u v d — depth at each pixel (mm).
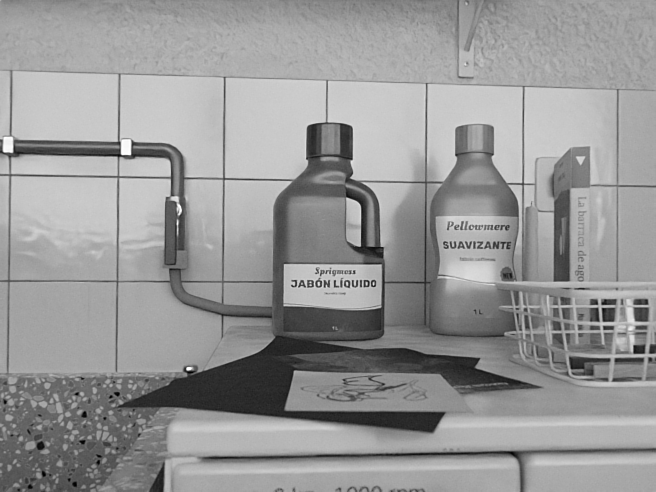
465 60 969
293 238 739
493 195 799
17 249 913
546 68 987
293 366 568
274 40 951
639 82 999
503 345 724
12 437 877
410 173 962
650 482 403
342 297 743
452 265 804
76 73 922
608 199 989
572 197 672
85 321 919
